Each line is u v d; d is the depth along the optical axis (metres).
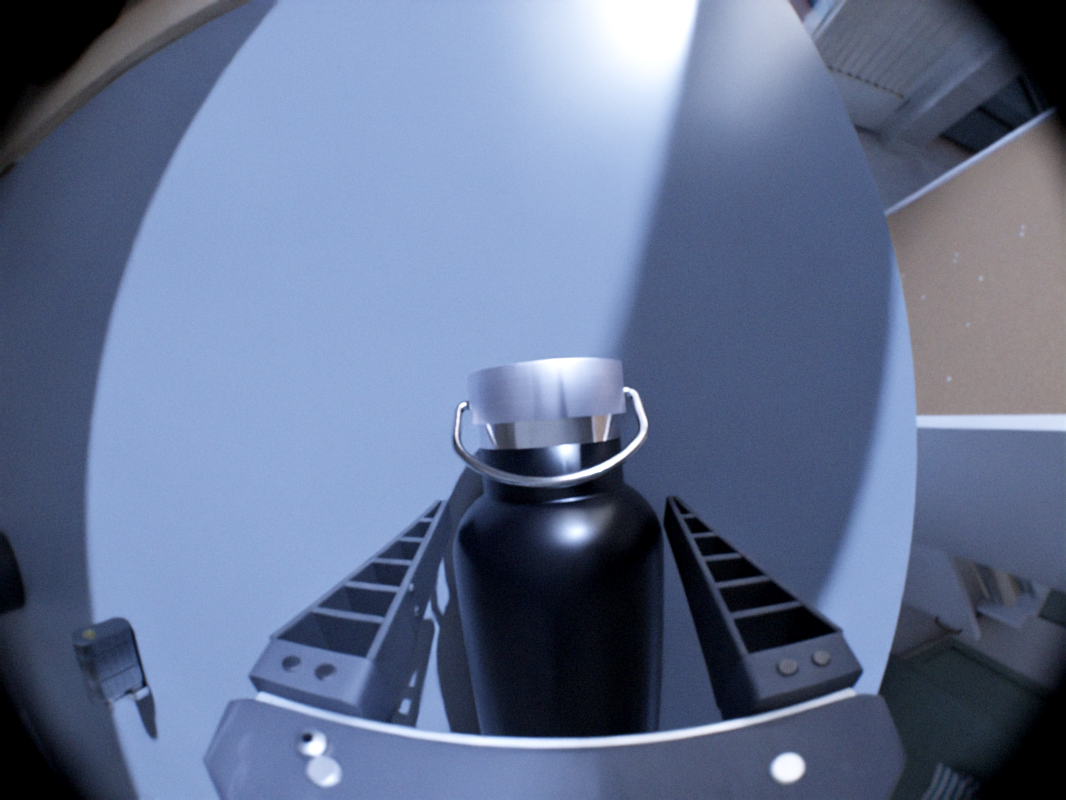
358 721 0.063
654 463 0.190
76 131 0.211
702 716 0.185
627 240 0.192
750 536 0.188
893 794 0.661
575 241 0.193
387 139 0.197
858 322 0.188
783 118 0.192
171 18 0.238
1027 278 0.291
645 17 0.195
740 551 0.107
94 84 0.249
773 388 0.189
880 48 0.643
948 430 0.359
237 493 0.195
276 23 0.203
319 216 0.197
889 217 0.877
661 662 0.138
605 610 0.119
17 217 0.212
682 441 0.190
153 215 0.201
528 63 0.196
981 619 0.885
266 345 0.196
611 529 0.125
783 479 0.188
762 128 0.192
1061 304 0.221
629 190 0.193
